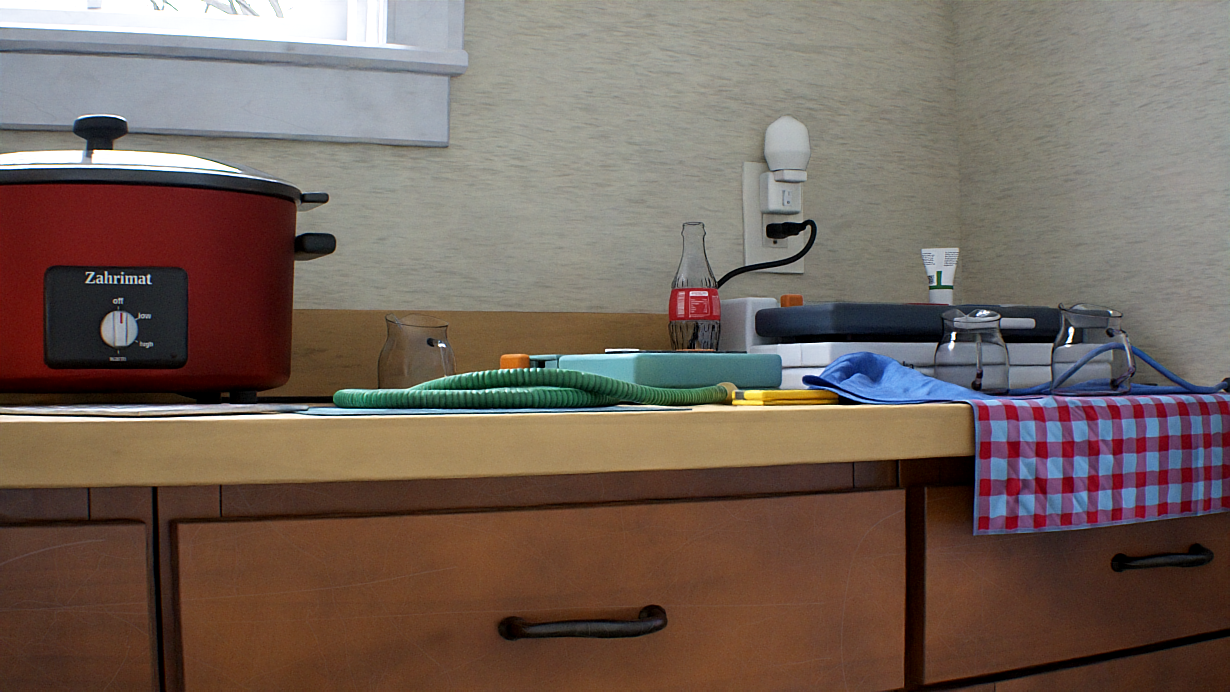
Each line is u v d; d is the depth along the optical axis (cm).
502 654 89.2
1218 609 119.5
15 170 101.7
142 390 106.7
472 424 85.3
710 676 95.9
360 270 145.8
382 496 88.2
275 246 115.2
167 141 136.9
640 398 101.2
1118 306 156.9
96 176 103.3
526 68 154.5
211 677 80.8
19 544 76.0
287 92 141.0
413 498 89.1
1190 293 147.4
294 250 120.3
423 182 149.0
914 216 177.8
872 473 104.9
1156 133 151.3
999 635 107.5
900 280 176.5
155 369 106.0
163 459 77.0
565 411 89.9
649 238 160.8
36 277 102.4
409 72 147.1
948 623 105.2
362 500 87.6
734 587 96.8
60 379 102.9
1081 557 111.6
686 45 163.5
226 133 138.3
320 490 86.4
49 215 102.5
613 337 156.3
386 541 86.0
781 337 148.2
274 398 136.6
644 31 161.1
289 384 140.2
